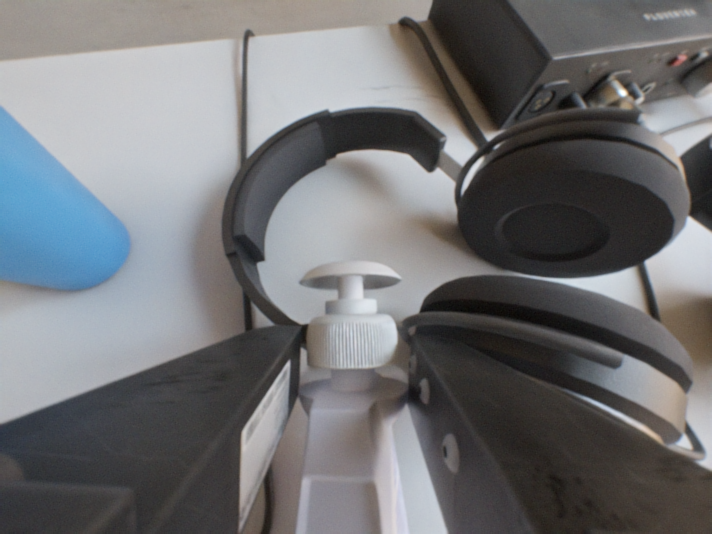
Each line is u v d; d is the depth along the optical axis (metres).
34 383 0.137
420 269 0.179
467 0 0.219
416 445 0.144
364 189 0.196
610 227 0.122
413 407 0.085
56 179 0.113
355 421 0.067
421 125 0.162
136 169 0.184
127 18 0.585
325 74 0.232
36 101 0.195
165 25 0.615
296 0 0.648
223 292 0.162
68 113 0.194
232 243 0.132
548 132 0.120
